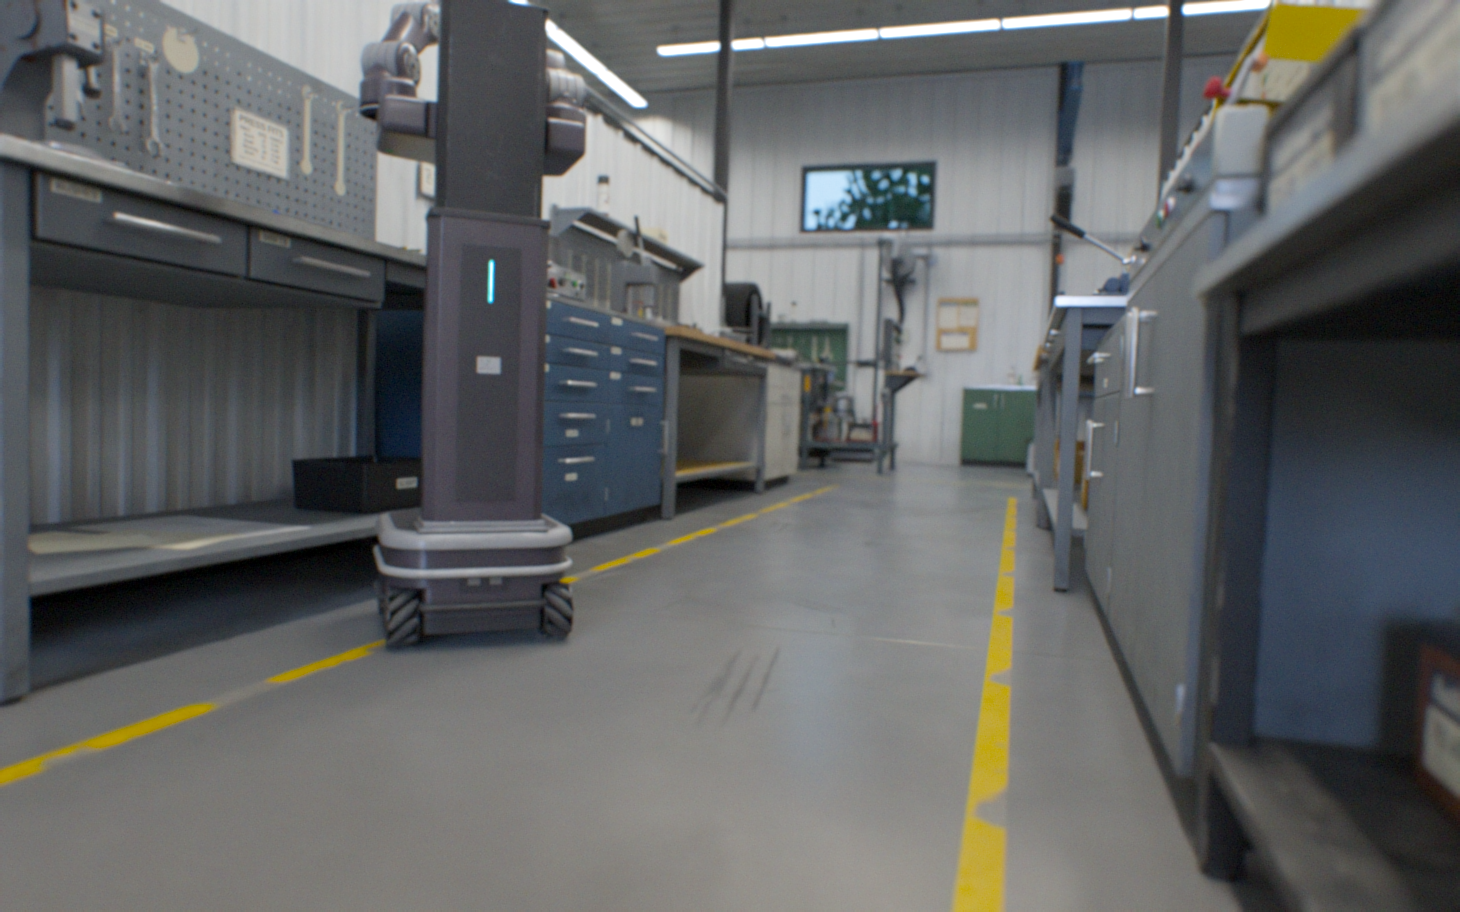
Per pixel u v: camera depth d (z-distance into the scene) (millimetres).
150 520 2270
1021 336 10538
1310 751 1029
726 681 1784
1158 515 1407
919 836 1145
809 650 2041
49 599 2205
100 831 1079
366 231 3154
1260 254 804
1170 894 1019
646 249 5389
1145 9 8323
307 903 941
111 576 1647
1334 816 857
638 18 9504
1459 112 435
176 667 1735
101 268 1755
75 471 2274
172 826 1098
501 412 1945
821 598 2625
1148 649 1436
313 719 1484
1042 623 2389
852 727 1543
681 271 6052
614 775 1305
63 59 1697
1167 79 6009
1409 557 1064
